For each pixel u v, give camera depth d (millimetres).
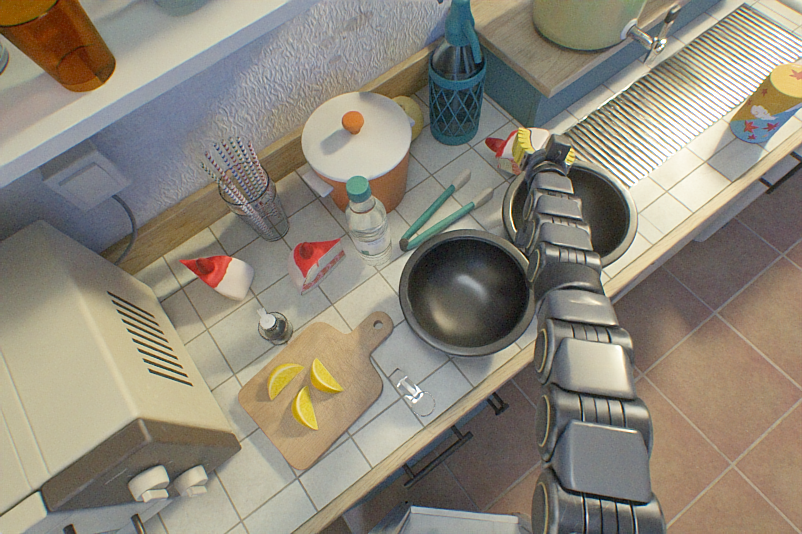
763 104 787
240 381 770
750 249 1712
